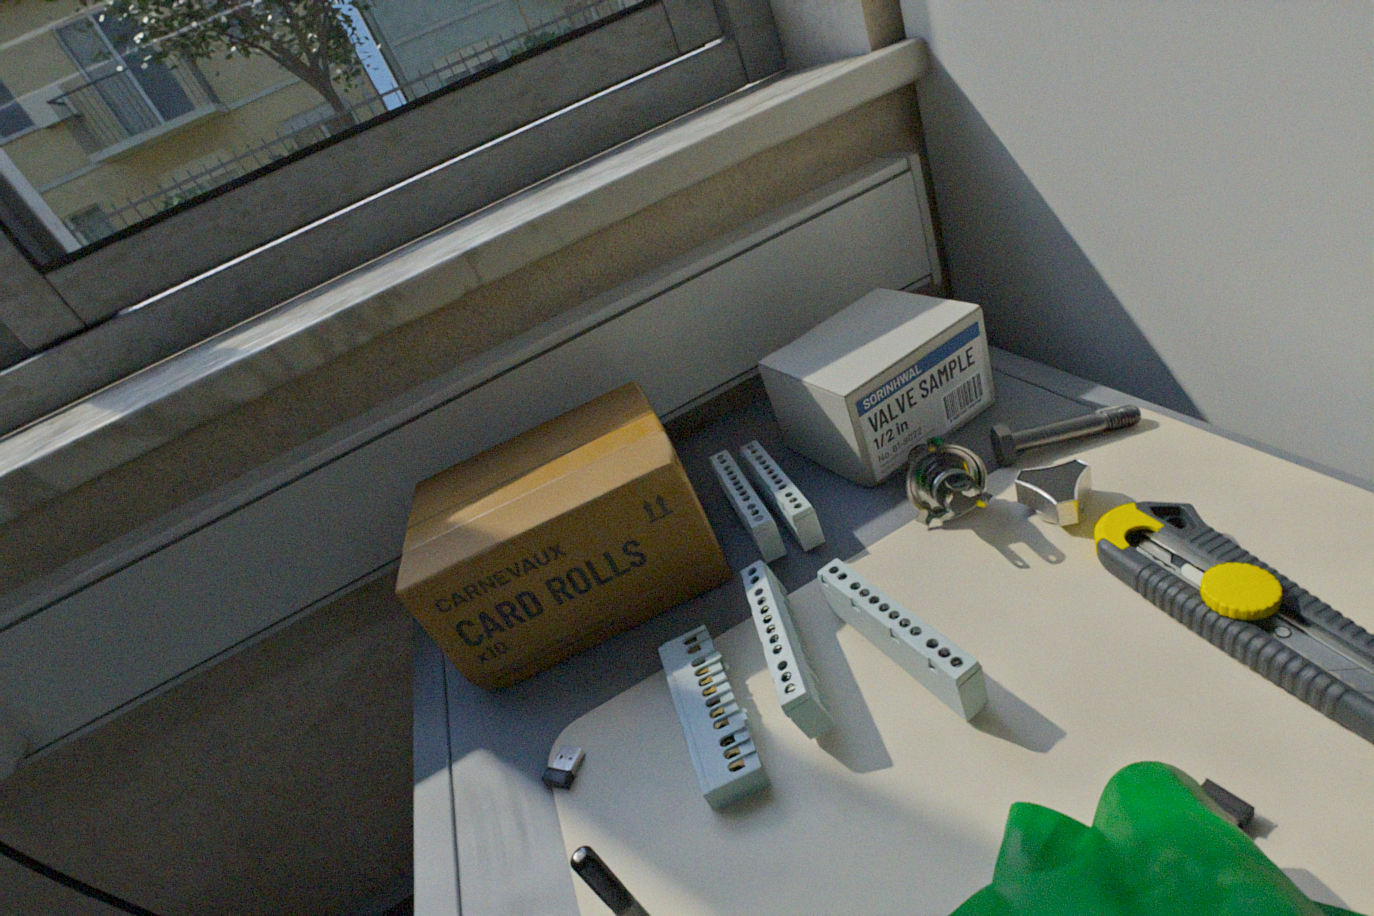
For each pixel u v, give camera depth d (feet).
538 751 1.130
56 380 1.666
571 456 1.288
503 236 1.403
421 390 1.524
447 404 1.479
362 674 1.803
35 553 1.421
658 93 1.902
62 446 1.272
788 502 1.265
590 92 1.894
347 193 1.783
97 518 1.438
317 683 1.768
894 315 1.434
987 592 1.059
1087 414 1.240
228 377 1.323
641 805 0.975
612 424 1.336
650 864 0.899
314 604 1.556
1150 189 1.233
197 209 1.683
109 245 1.650
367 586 1.713
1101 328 1.501
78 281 1.653
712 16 1.926
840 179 1.699
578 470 1.238
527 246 1.426
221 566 1.441
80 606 1.372
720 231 1.679
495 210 1.727
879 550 1.217
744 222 1.691
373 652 1.790
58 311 1.662
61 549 1.436
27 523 1.395
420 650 1.471
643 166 1.451
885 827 0.831
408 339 1.522
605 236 1.586
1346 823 0.670
